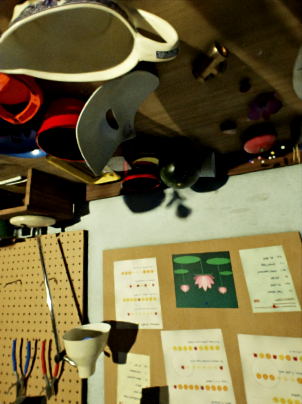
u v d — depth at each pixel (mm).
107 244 694
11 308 725
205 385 505
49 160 521
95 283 673
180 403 512
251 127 491
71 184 761
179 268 593
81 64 242
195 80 340
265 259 531
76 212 767
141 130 465
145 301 599
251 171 594
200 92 367
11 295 739
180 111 413
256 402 468
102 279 669
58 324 654
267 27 266
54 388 608
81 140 310
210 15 247
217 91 368
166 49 191
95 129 331
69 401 585
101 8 170
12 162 559
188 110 412
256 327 503
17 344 683
